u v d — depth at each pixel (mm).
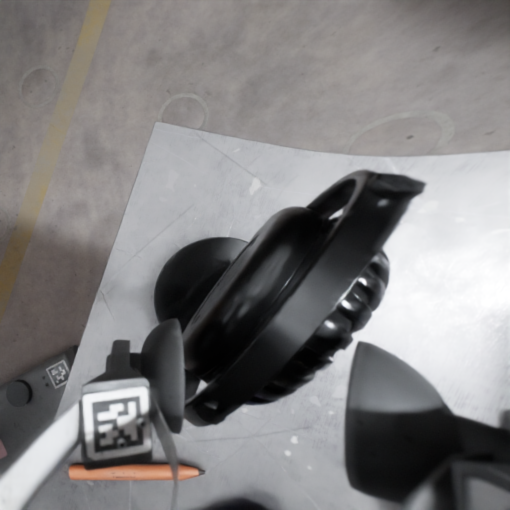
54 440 84
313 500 295
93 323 349
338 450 292
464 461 74
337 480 292
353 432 89
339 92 956
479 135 898
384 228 98
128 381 96
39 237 1159
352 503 290
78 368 351
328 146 952
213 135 328
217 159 326
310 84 973
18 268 1173
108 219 1100
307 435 297
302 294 96
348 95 951
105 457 95
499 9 917
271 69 999
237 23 1030
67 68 1161
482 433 92
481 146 896
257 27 1016
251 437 307
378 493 94
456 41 922
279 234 120
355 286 113
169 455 85
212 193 325
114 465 95
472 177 284
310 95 971
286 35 996
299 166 308
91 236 1112
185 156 333
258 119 1000
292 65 987
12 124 1205
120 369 103
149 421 97
